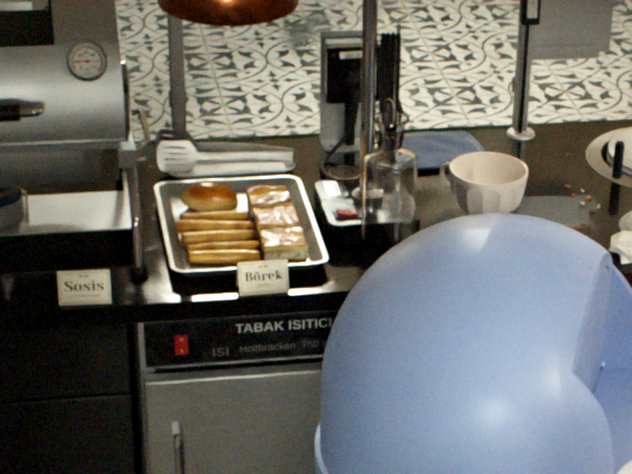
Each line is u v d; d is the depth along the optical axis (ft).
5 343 8.461
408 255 7.514
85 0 8.090
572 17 10.066
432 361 7.196
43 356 8.543
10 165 8.305
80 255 8.804
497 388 7.146
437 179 9.728
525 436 7.182
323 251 8.835
